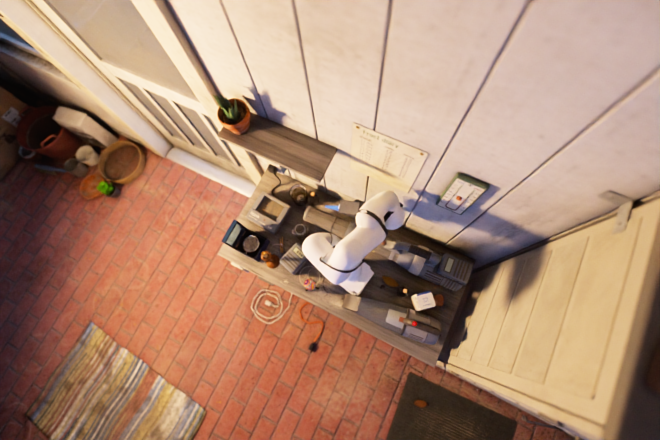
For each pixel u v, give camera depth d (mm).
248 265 1555
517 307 997
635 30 431
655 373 513
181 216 2514
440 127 788
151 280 2394
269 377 2156
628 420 506
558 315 779
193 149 2496
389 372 2111
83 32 1561
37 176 2707
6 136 2603
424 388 2065
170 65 1443
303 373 2147
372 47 666
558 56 508
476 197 963
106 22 1362
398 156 992
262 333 2236
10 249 2546
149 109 2166
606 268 689
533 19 478
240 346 2223
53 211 2607
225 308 2300
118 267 2441
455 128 767
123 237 2502
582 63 501
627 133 570
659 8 399
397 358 2130
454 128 768
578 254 810
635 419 505
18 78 2587
